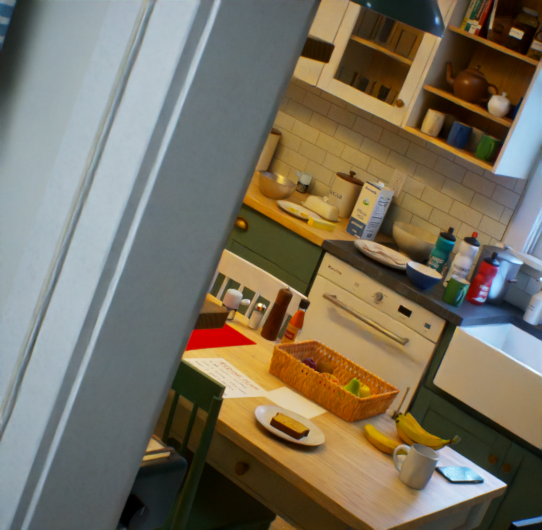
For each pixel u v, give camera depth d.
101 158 0.961
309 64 5.068
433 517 2.965
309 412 3.269
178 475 1.479
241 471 2.952
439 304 4.364
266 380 3.377
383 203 4.889
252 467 2.971
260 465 2.957
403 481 3.048
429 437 3.319
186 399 3.045
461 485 3.193
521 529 2.743
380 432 3.337
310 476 2.865
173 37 0.918
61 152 0.988
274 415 3.123
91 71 0.968
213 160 1.002
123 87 0.948
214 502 3.210
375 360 4.542
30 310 1.008
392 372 4.499
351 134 5.311
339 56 4.972
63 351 0.985
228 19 0.933
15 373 0.998
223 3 0.920
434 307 4.369
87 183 0.970
